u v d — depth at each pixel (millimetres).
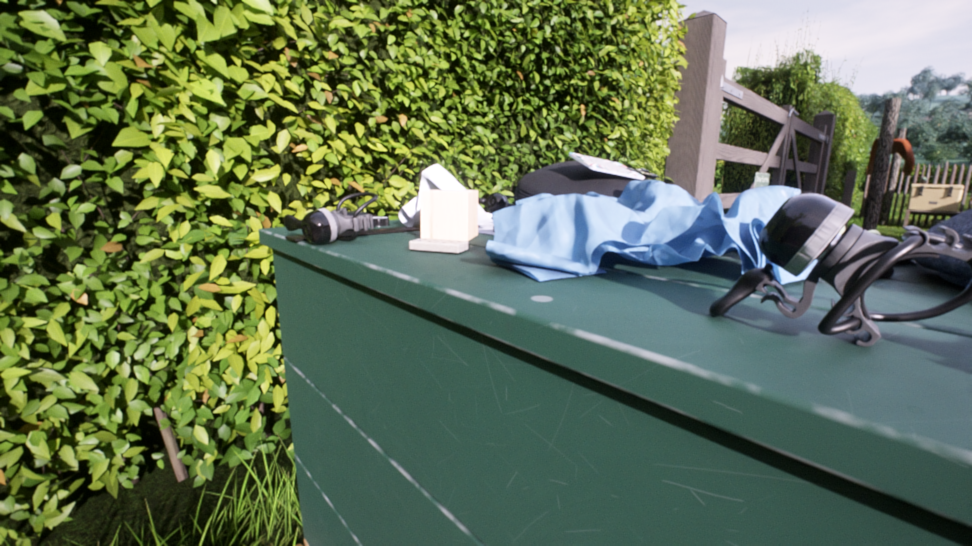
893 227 6216
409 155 1013
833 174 4756
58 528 718
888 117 4202
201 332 704
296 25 911
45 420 646
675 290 240
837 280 159
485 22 1038
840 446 112
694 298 223
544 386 207
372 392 357
